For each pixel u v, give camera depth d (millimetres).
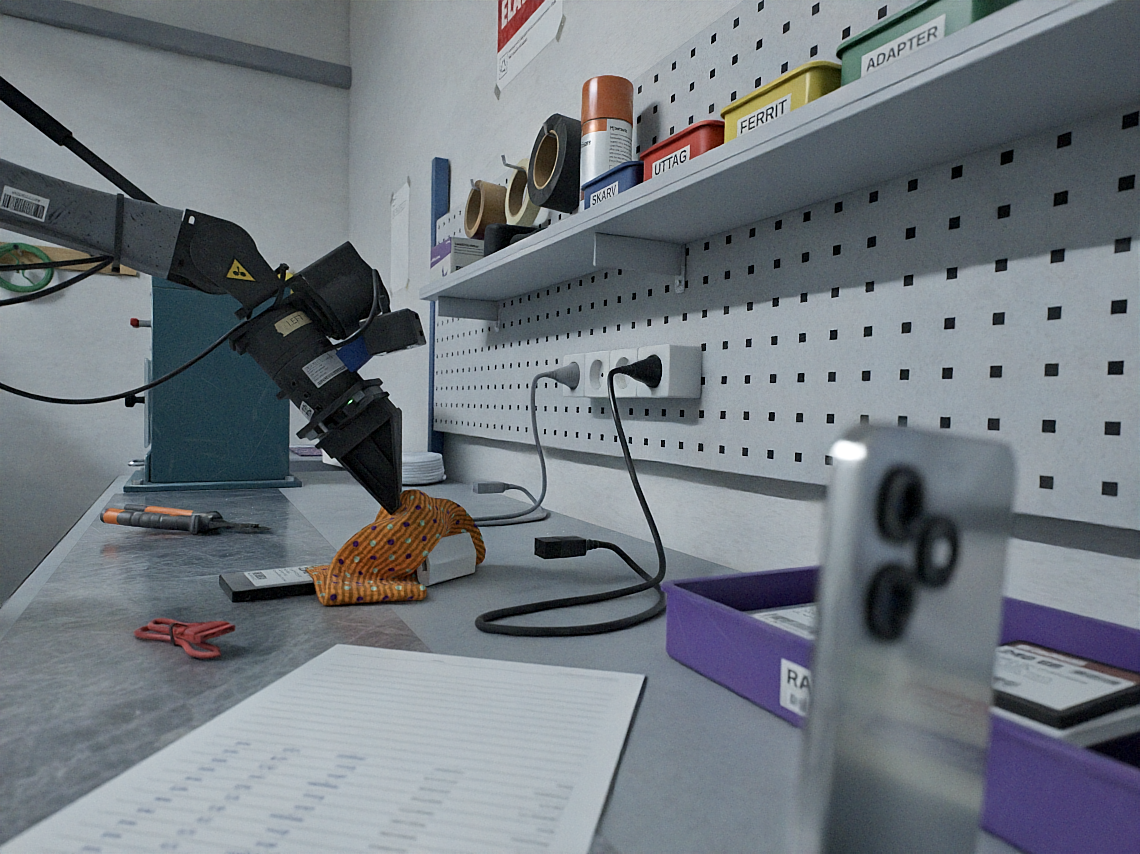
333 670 459
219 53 2669
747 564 827
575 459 1198
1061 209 500
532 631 537
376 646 506
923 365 591
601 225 794
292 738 367
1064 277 498
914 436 154
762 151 562
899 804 162
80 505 2579
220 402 1371
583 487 1173
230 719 387
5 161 551
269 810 303
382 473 693
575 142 1017
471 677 452
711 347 830
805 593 559
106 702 408
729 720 403
